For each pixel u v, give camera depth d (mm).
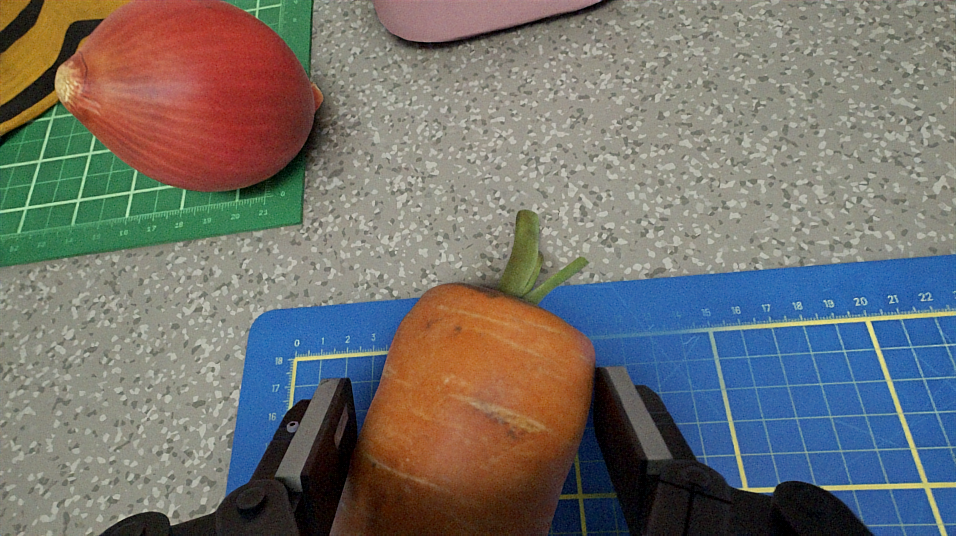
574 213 201
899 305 170
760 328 173
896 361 164
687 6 233
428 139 224
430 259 202
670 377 171
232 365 195
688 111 212
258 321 198
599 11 239
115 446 189
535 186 208
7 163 246
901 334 167
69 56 261
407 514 114
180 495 179
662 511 89
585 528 157
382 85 239
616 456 120
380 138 227
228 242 217
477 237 203
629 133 212
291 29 257
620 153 209
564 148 213
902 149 194
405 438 119
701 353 172
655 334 177
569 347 128
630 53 227
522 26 242
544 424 121
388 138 227
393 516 114
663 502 91
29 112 253
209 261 214
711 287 180
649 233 194
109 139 164
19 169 244
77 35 259
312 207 218
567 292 186
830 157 196
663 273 187
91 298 215
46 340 210
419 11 216
